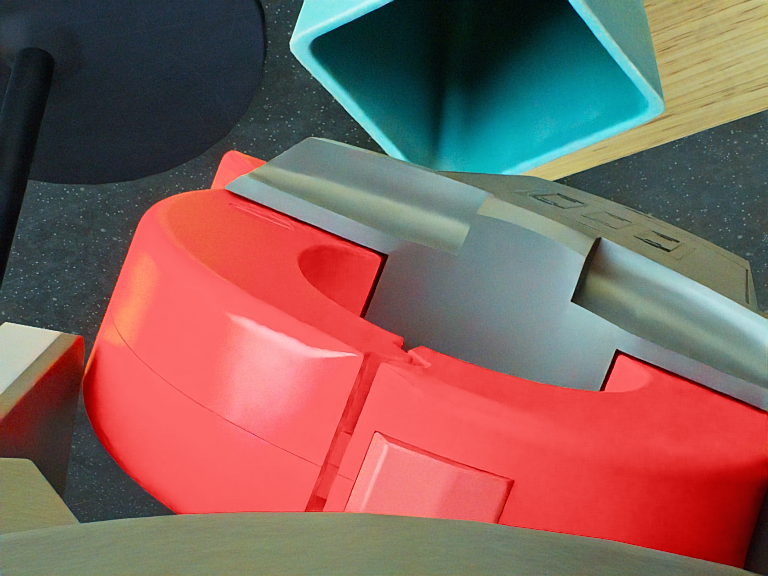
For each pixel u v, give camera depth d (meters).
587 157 0.741
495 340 0.203
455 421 0.139
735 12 0.681
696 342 0.200
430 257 0.203
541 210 0.211
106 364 0.160
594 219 0.277
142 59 1.697
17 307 2.017
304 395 0.140
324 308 0.153
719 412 0.182
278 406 0.141
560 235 0.201
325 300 0.157
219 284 0.147
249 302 0.144
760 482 0.164
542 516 0.142
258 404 0.142
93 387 0.161
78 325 2.035
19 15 1.656
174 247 0.156
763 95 0.711
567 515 0.143
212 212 0.184
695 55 0.698
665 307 0.203
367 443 0.139
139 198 1.875
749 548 0.170
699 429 0.166
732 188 1.817
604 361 0.198
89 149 1.799
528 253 0.202
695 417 0.172
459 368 0.149
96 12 1.654
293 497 0.141
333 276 0.197
